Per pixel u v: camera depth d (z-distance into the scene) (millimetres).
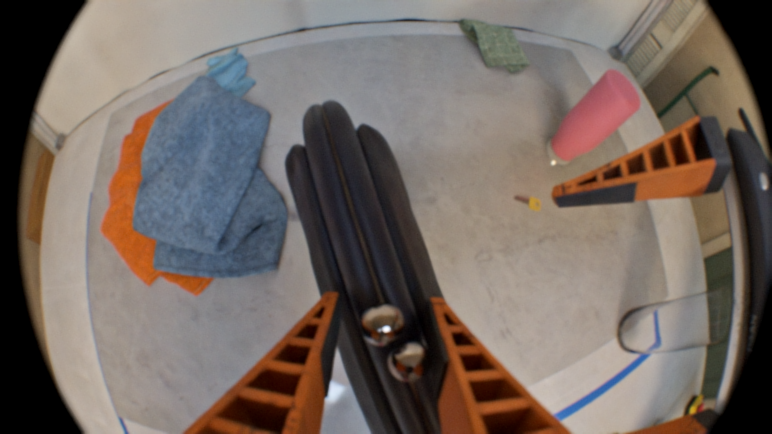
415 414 77
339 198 92
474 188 465
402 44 546
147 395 291
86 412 201
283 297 383
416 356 68
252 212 369
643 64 906
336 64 510
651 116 634
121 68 373
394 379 80
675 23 552
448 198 454
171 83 465
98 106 416
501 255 438
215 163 375
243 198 389
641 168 83
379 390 92
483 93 529
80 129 402
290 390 56
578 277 443
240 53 483
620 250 471
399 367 68
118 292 335
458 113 506
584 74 614
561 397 379
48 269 280
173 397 305
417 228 134
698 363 415
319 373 60
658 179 71
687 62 660
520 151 499
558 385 386
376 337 69
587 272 448
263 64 495
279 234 392
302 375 53
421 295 102
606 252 465
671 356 417
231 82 464
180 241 346
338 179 94
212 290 370
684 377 400
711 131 51
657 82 941
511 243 445
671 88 856
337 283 100
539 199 475
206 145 392
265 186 405
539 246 450
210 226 352
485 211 456
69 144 384
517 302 419
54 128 311
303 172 110
